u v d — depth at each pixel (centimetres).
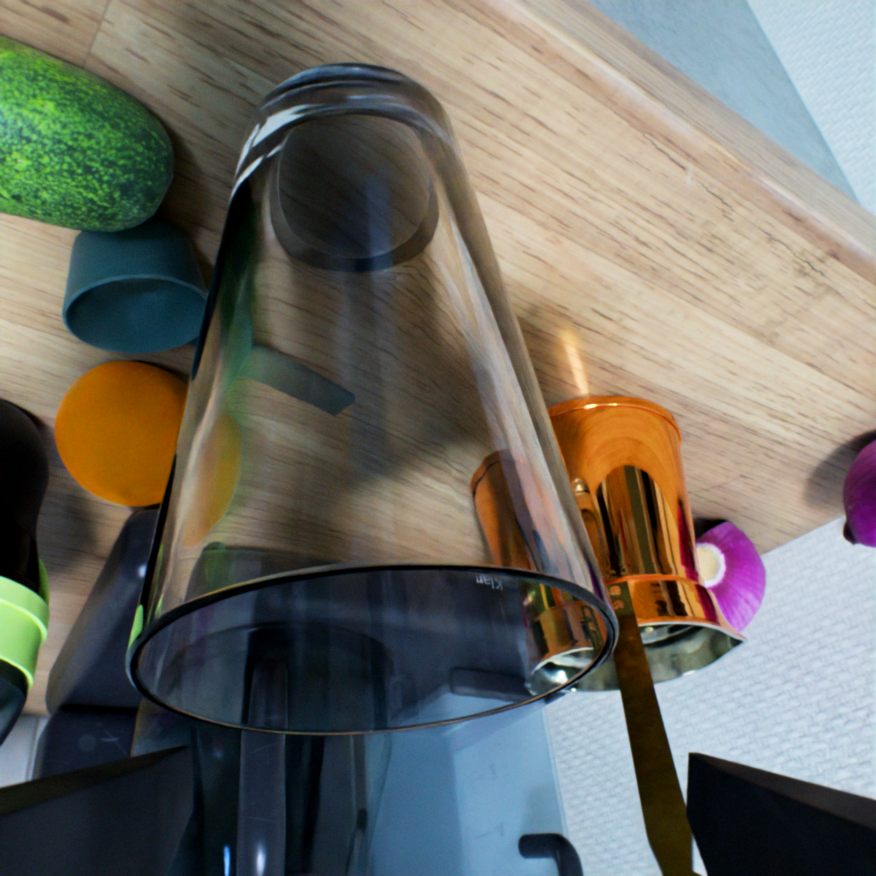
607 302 29.9
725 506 44.0
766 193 26.4
